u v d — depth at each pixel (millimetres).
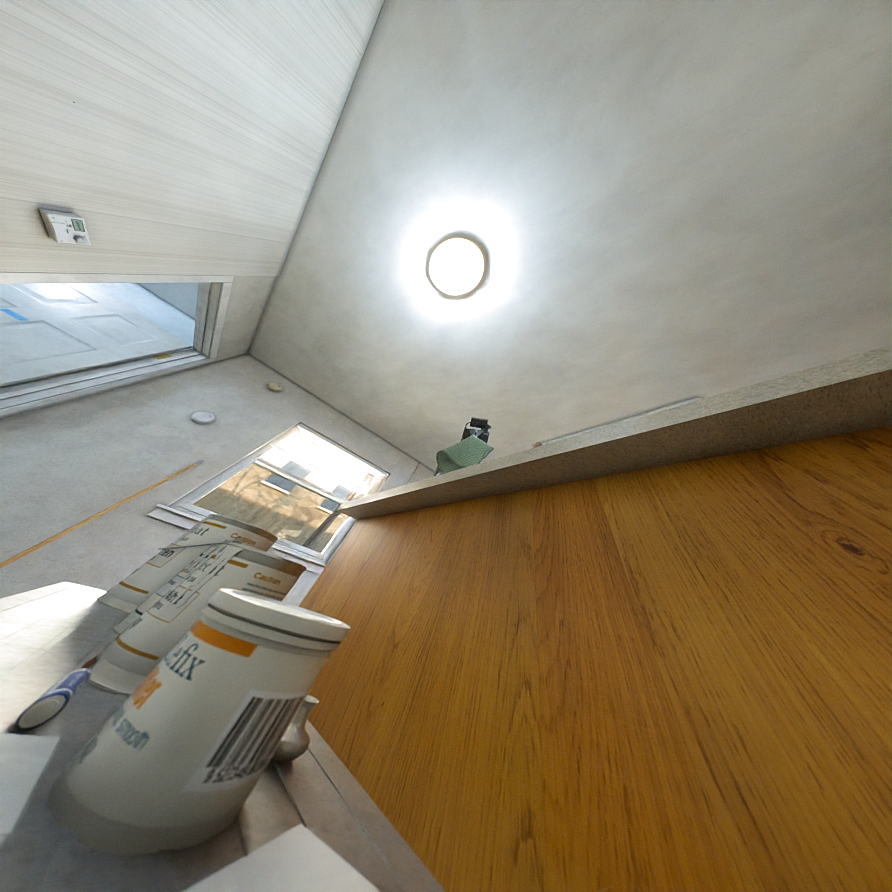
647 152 941
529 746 203
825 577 180
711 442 283
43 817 89
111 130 688
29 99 573
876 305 1109
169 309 2059
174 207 940
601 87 861
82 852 83
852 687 145
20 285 1412
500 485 465
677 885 132
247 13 672
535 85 888
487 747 218
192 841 94
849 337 1214
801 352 1306
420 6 826
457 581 384
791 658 163
